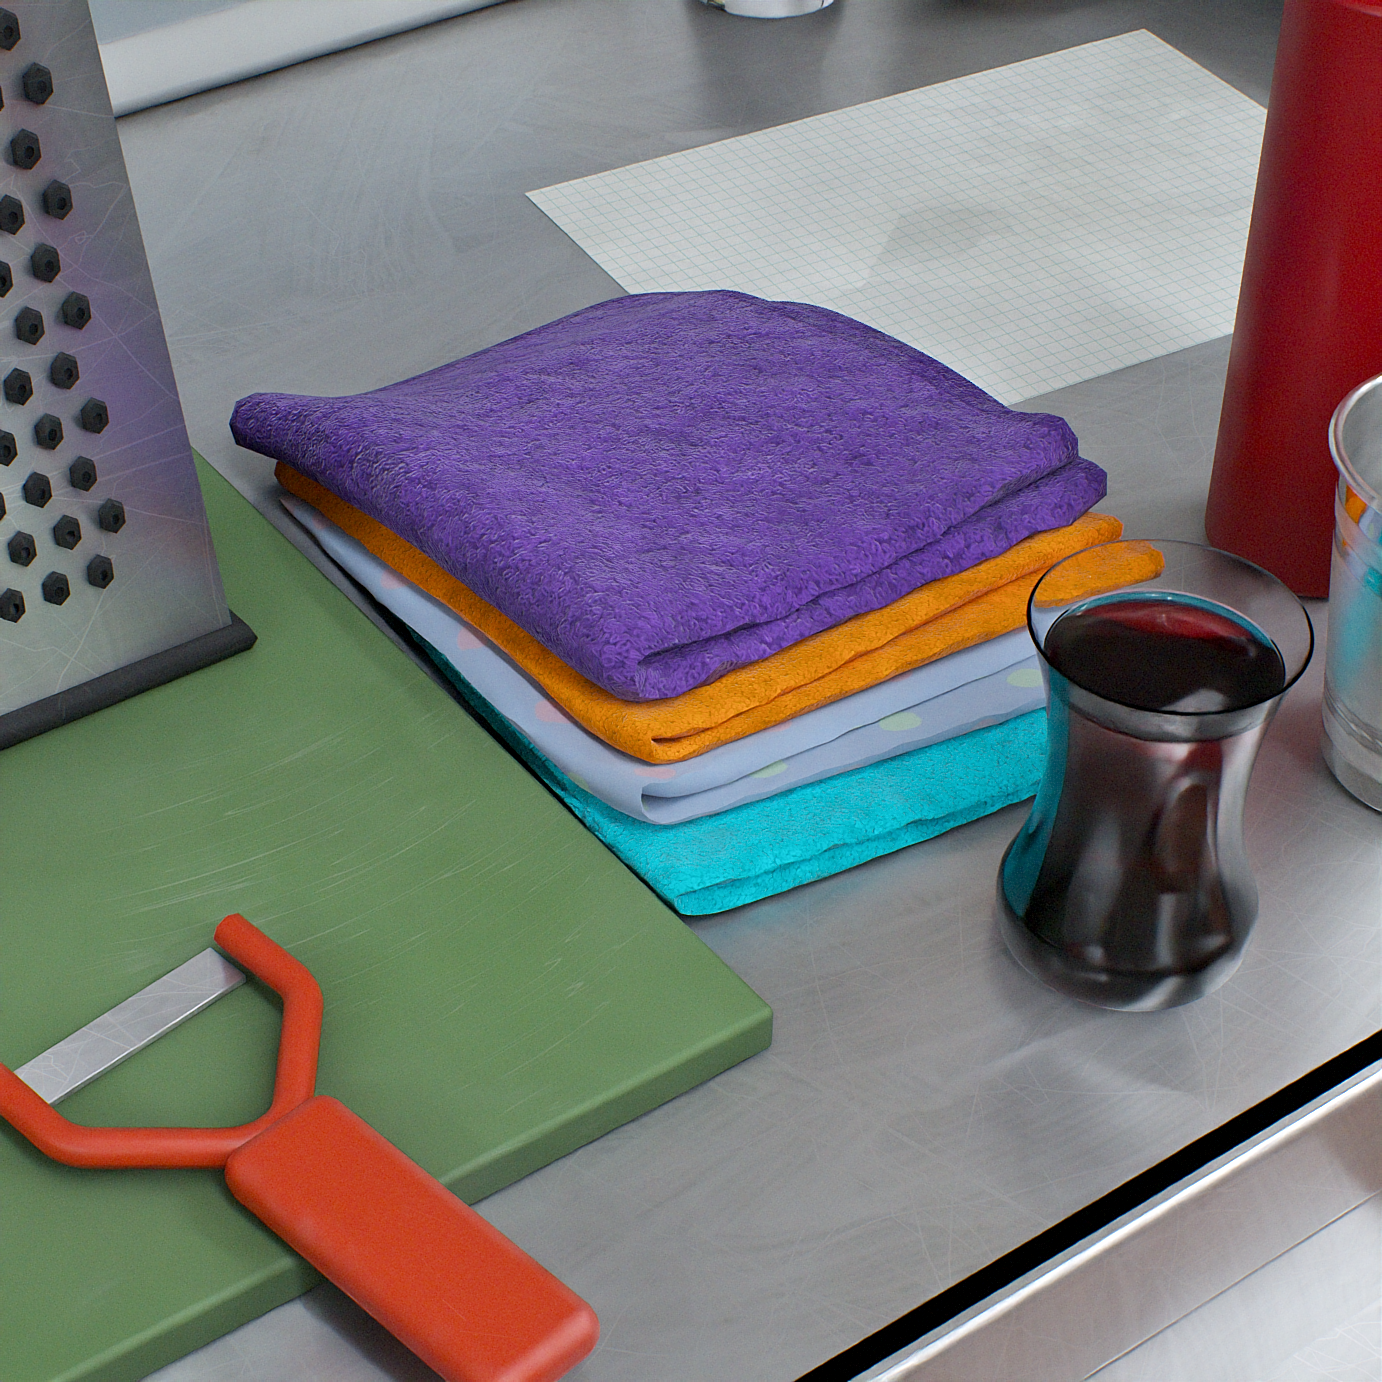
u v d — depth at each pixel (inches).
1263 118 36.46
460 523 26.73
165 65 35.77
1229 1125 23.19
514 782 25.60
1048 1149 22.96
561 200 34.56
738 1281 21.88
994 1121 23.18
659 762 25.44
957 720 26.19
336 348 31.95
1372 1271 26.14
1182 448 30.69
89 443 24.94
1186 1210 22.72
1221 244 34.01
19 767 25.64
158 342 24.88
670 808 25.32
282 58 36.79
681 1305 21.69
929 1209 22.46
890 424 28.40
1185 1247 23.08
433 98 36.54
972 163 35.43
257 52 36.49
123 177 23.90
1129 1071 23.64
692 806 25.31
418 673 26.77
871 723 26.34
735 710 25.81
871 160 35.45
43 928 24.06
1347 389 27.03
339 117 36.11
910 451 28.03
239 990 23.53
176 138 35.62
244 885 24.50
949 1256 22.10
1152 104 36.70
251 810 25.25
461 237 33.87
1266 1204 23.58
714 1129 23.07
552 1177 22.65
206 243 33.67
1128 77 37.27
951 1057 23.73
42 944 23.91
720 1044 23.25
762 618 26.16
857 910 25.07
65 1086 22.57
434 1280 20.67
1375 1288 26.41
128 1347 20.76
